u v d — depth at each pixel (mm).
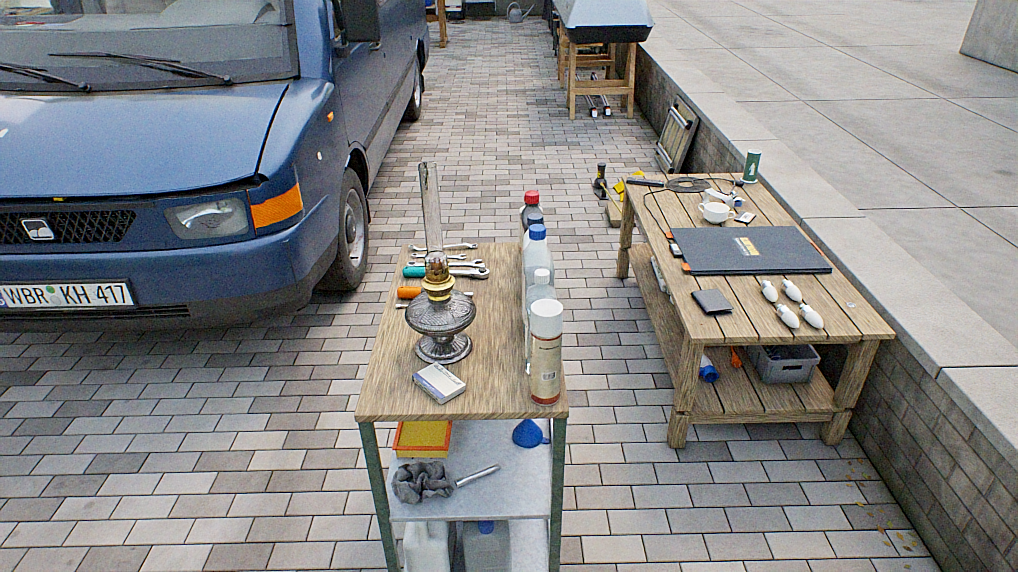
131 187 2182
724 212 2608
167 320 2397
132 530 2054
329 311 3125
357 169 3460
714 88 4518
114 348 2891
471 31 9534
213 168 2237
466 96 6444
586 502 2123
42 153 2259
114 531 2051
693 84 4620
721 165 3767
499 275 1771
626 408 2509
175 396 2605
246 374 2720
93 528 2062
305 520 2077
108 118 2370
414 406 1320
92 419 2497
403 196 4315
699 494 2145
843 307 2117
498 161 4856
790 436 2368
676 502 2119
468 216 4031
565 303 3159
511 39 8962
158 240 2244
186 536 2035
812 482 2183
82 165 2228
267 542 2014
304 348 2872
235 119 2387
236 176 2225
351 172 3163
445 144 5208
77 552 1987
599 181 4335
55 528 2065
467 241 3740
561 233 3810
